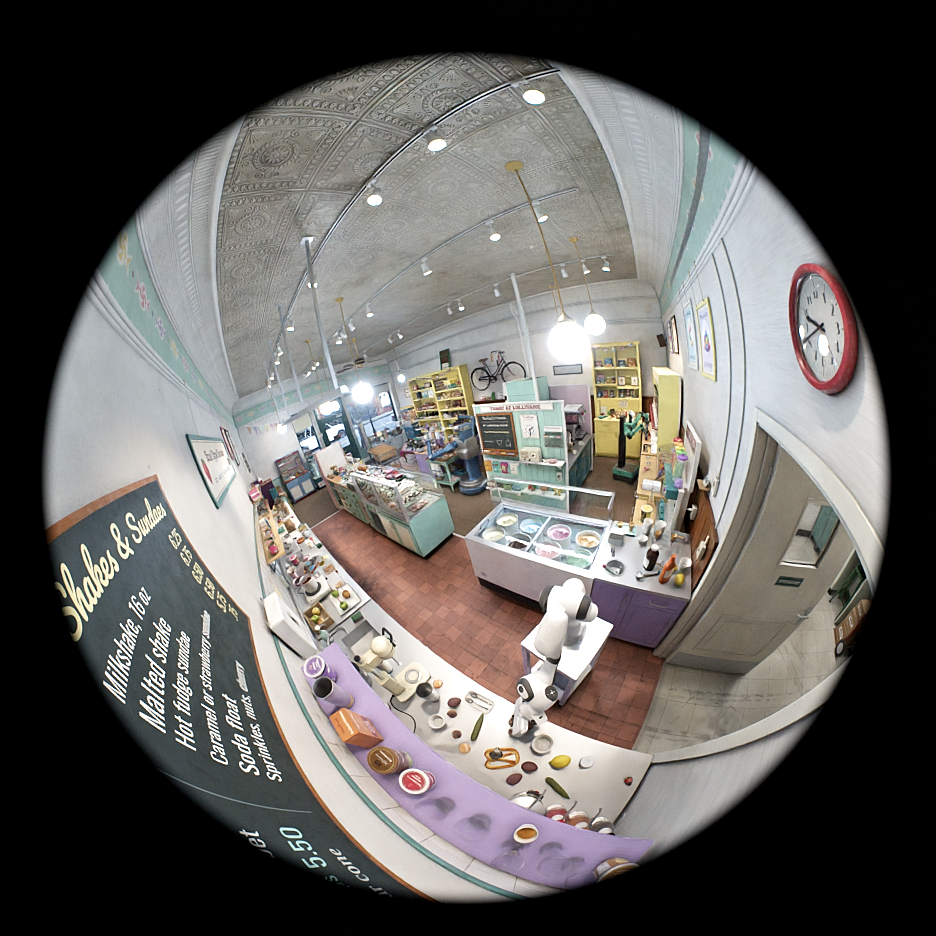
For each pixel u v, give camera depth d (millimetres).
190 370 1086
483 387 6953
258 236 658
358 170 511
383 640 927
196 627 254
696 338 1288
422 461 5639
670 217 650
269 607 880
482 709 888
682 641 1100
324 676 584
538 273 3023
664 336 3324
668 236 936
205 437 1219
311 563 2144
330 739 415
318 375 7033
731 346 651
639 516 2035
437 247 1855
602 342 4299
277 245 877
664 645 1253
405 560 3495
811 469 166
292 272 1350
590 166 530
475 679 1722
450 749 691
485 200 1104
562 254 2251
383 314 3800
